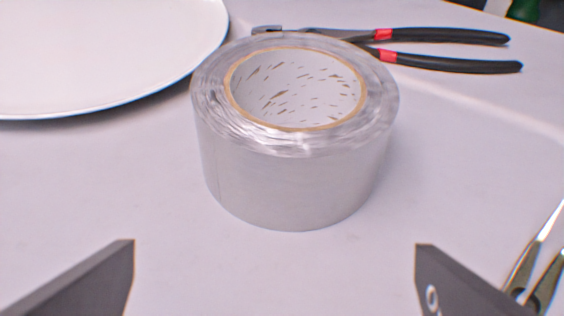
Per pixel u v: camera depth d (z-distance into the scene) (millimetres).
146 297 206
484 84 353
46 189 250
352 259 226
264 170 200
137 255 222
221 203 245
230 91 225
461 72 364
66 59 334
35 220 234
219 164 217
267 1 445
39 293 66
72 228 232
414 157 285
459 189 266
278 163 194
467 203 258
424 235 240
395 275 221
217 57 248
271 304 206
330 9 439
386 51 366
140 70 328
